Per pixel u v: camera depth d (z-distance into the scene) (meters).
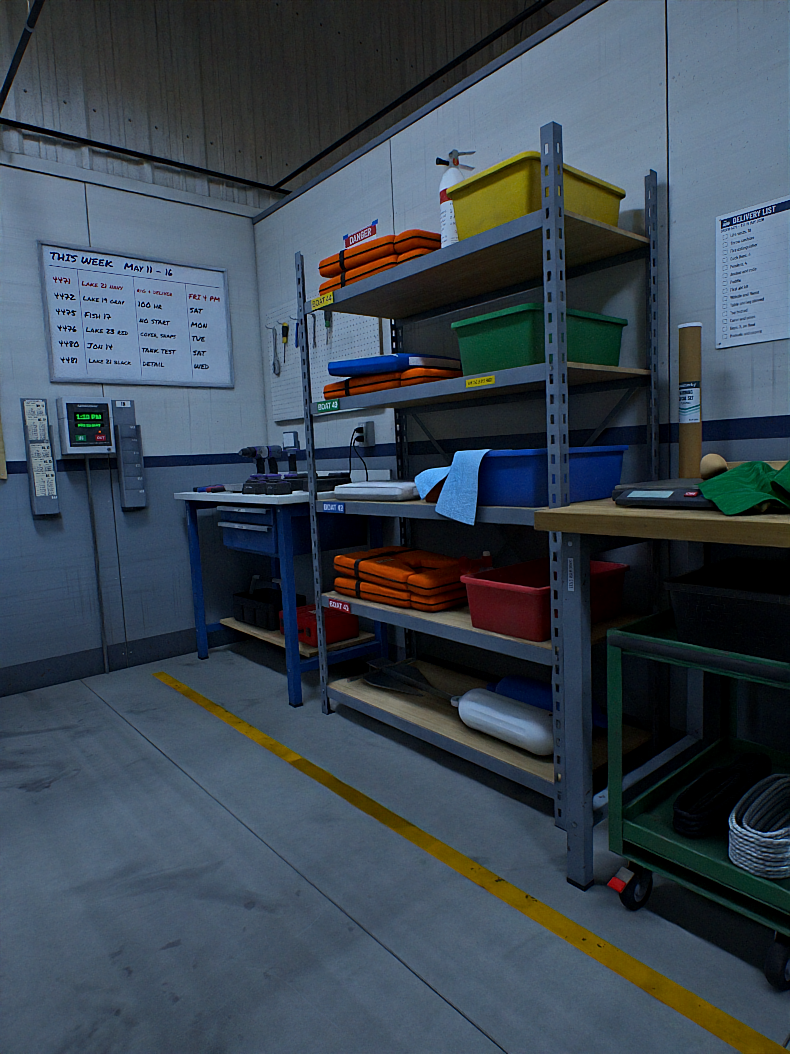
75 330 3.139
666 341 1.937
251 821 1.879
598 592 1.969
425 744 2.332
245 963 1.341
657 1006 1.189
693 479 1.616
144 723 2.639
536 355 1.729
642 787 1.670
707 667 1.250
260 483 2.838
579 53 2.052
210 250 3.558
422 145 2.623
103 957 1.373
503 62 2.268
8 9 2.884
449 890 1.541
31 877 1.658
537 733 1.897
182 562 3.551
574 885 1.531
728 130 1.742
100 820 1.918
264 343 3.753
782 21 1.617
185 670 3.305
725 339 1.804
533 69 2.188
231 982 1.293
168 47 3.361
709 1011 1.172
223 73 3.560
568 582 1.456
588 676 1.472
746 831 1.286
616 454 1.990
